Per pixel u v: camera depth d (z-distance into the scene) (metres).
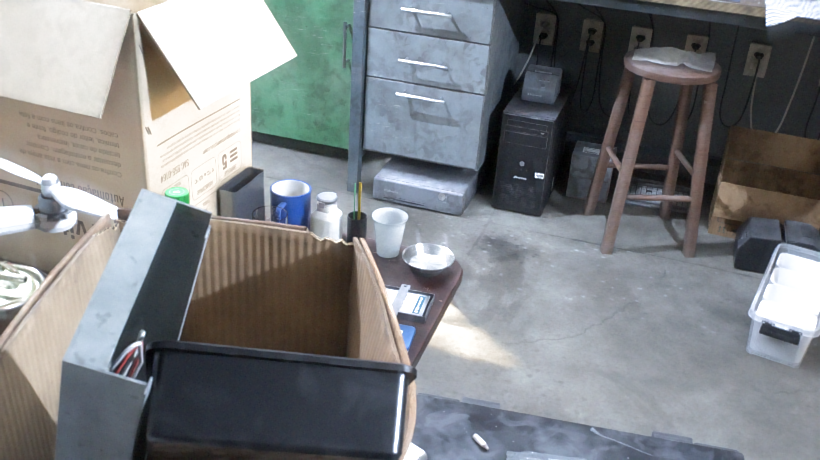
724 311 2.654
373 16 2.910
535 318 2.554
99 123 1.391
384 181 3.114
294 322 0.780
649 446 0.842
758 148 3.158
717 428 2.175
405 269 1.675
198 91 1.329
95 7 1.293
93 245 0.707
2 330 0.820
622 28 3.324
